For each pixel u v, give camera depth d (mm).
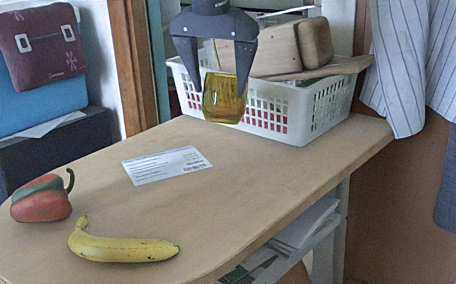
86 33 1583
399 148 1145
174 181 861
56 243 707
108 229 734
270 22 3013
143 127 1594
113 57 1550
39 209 711
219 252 672
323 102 977
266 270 802
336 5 1088
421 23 908
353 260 1347
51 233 731
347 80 1033
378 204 1233
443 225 1075
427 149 1106
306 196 798
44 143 1448
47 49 1379
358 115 1106
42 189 722
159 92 1620
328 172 867
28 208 708
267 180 850
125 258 643
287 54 1001
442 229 1157
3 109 1374
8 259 678
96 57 1599
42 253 687
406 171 1156
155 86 1616
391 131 1022
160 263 656
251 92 1275
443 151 1087
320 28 988
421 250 1210
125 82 1539
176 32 757
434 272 1212
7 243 713
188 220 747
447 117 988
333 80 955
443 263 1189
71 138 1516
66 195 728
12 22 1315
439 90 1007
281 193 808
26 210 708
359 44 1099
